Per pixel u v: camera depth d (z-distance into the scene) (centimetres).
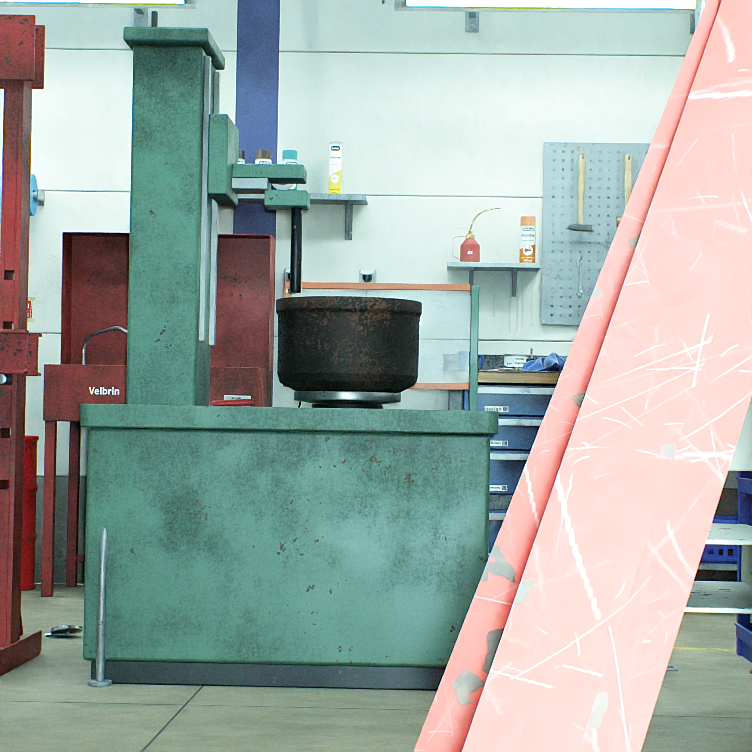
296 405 775.9
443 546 475.1
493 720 51.3
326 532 476.2
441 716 77.1
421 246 776.1
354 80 778.9
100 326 773.2
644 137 774.2
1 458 504.2
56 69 783.2
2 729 404.5
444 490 475.5
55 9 783.9
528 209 775.0
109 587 477.6
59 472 778.4
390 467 476.1
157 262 501.7
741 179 55.2
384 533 475.7
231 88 780.5
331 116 778.8
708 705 459.4
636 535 51.1
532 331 773.6
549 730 49.8
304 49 779.9
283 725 416.2
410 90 778.0
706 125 57.4
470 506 475.2
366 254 776.7
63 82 782.9
